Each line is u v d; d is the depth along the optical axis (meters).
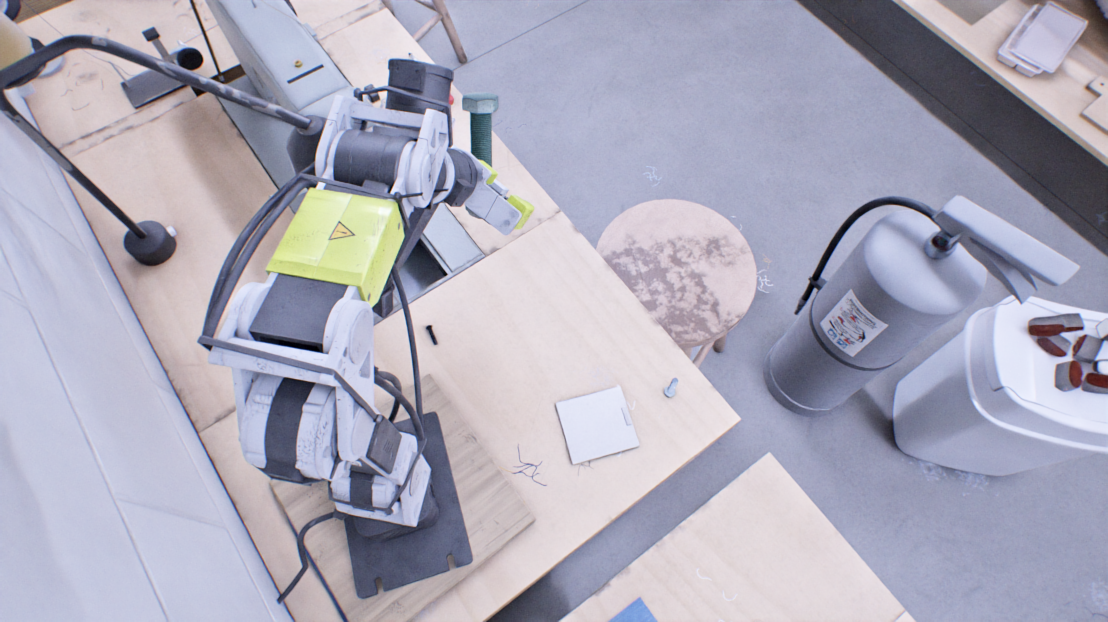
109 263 0.914
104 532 0.486
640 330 0.877
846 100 2.036
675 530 0.772
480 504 0.767
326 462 0.444
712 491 1.538
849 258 1.205
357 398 0.443
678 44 2.122
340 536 0.750
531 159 1.924
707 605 0.739
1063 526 1.517
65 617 0.391
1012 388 1.186
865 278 1.132
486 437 0.814
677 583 0.748
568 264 0.917
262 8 0.785
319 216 0.468
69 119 1.008
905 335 1.163
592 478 0.796
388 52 1.075
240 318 0.417
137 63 0.572
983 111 2.026
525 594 1.440
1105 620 1.436
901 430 1.562
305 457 0.436
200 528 0.650
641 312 0.888
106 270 0.882
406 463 0.616
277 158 0.983
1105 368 1.194
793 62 2.098
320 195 0.479
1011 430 1.239
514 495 0.772
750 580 0.751
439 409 0.813
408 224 0.510
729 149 1.951
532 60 2.084
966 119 2.012
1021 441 1.300
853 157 1.946
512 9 2.175
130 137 0.996
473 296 0.894
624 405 0.829
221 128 1.005
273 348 0.408
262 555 0.754
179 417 0.793
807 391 1.502
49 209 0.818
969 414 1.300
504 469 0.798
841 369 1.350
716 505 0.785
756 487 0.794
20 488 0.426
